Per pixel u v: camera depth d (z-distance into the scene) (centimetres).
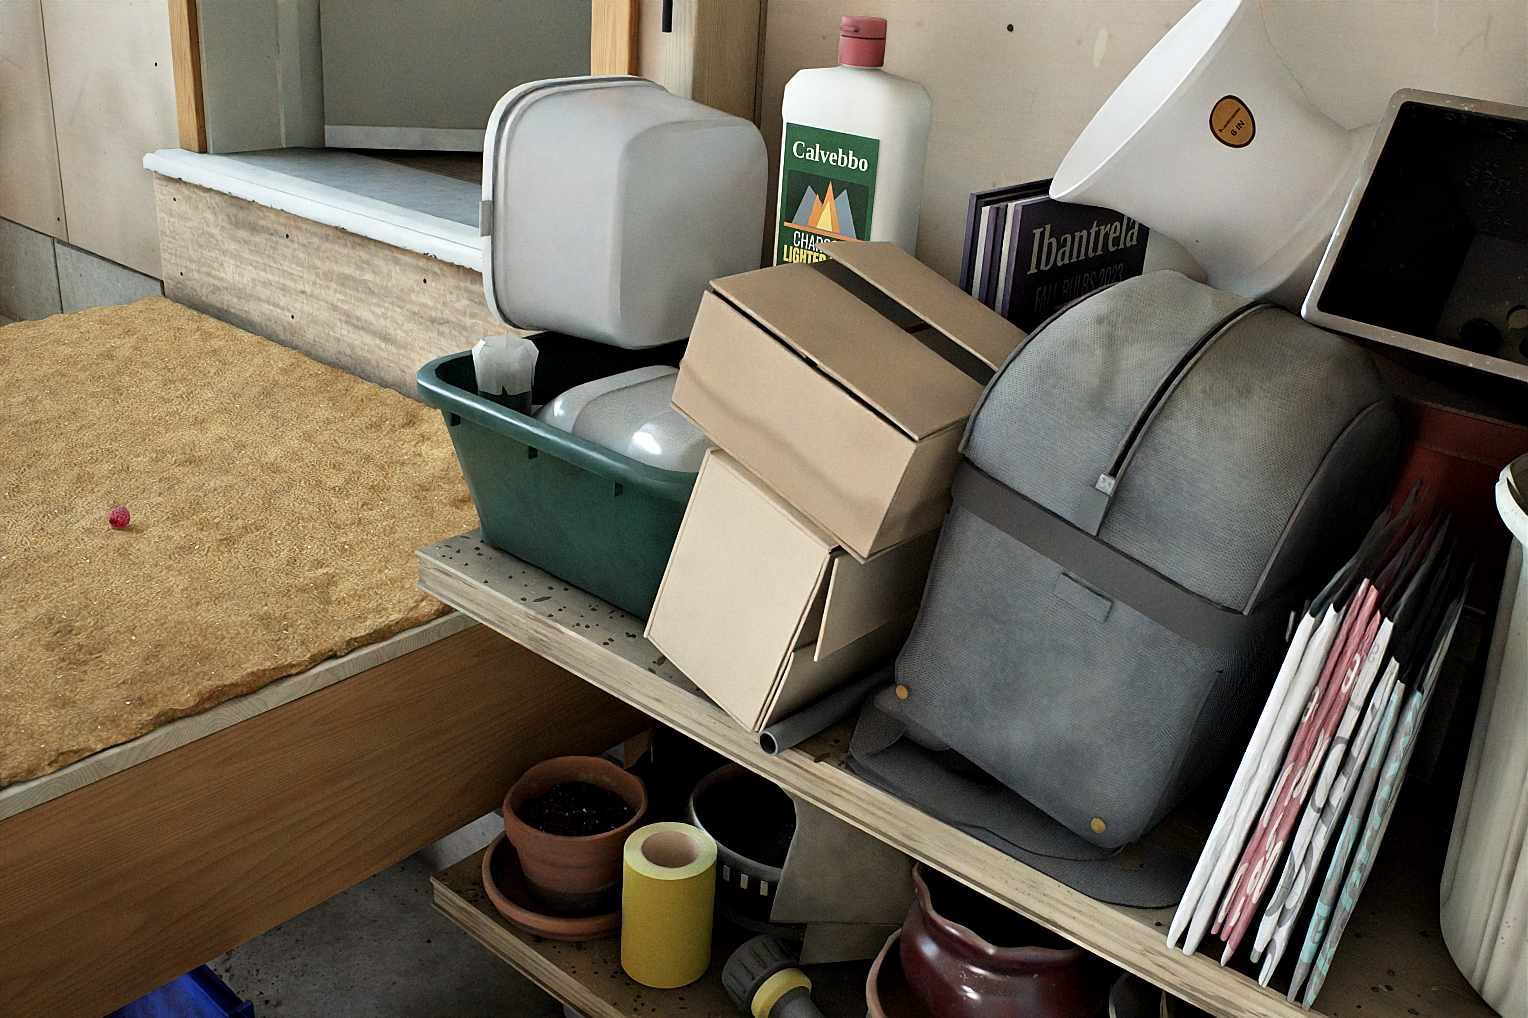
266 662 115.8
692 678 97.0
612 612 109.0
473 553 116.8
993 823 86.2
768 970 113.9
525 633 110.1
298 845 120.9
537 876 124.2
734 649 93.5
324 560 134.3
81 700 109.3
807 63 132.5
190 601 124.7
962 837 85.8
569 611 108.8
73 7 222.1
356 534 139.3
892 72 126.8
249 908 118.7
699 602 94.4
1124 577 76.5
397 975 200.3
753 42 133.5
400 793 128.5
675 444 101.7
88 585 127.3
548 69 215.5
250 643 118.4
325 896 125.2
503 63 214.2
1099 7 112.5
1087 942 81.9
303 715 117.1
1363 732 66.9
